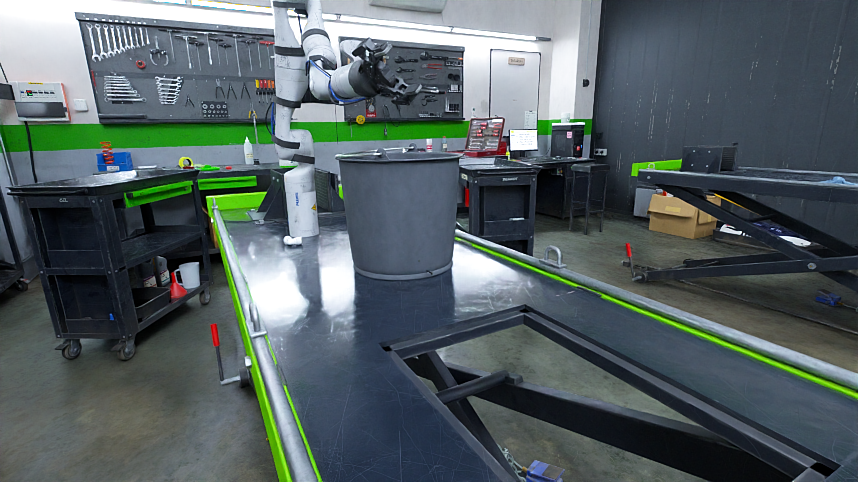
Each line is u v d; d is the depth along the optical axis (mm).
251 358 654
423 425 482
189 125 4012
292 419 462
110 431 1696
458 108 5270
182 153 4035
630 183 5483
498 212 2623
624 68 5337
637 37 5130
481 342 2343
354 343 670
